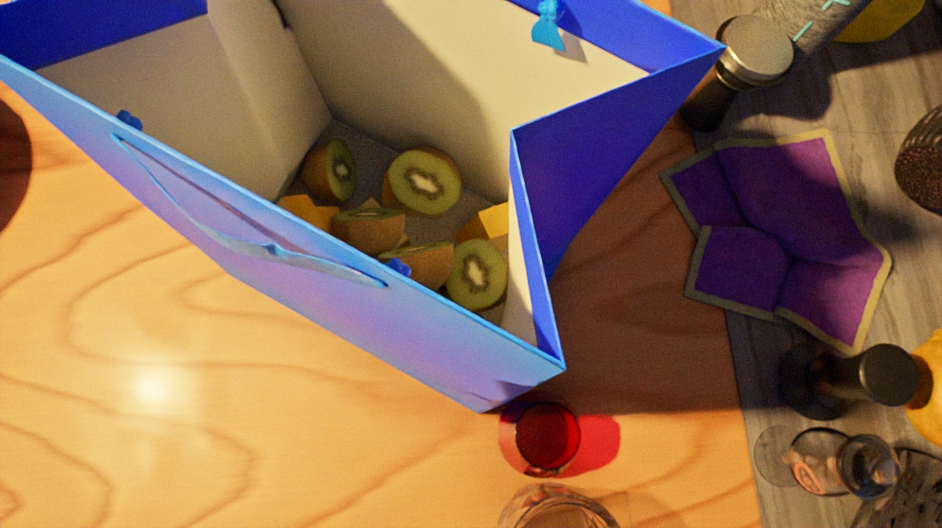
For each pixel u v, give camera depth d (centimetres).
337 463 52.2
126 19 25.0
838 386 49.6
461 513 51.9
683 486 53.3
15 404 51.8
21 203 55.6
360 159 58.0
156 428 52.1
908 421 55.4
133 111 30.7
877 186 60.2
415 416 53.4
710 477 53.6
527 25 28.3
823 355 52.6
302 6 38.9
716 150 59.0
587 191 35.0
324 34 41.3
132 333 53.6
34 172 56.2
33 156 56.5
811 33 53.2
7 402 51.8
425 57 36.8
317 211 51.5
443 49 34.8
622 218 58.3
